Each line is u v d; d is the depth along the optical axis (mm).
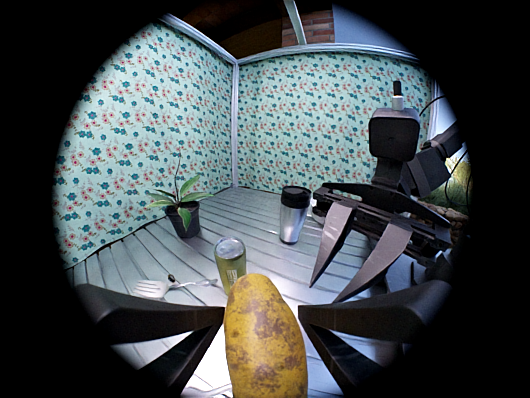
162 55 270
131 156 332
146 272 240
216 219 503
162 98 360
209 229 441
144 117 323
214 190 778
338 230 93
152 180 419
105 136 229
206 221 485
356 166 572
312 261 322
